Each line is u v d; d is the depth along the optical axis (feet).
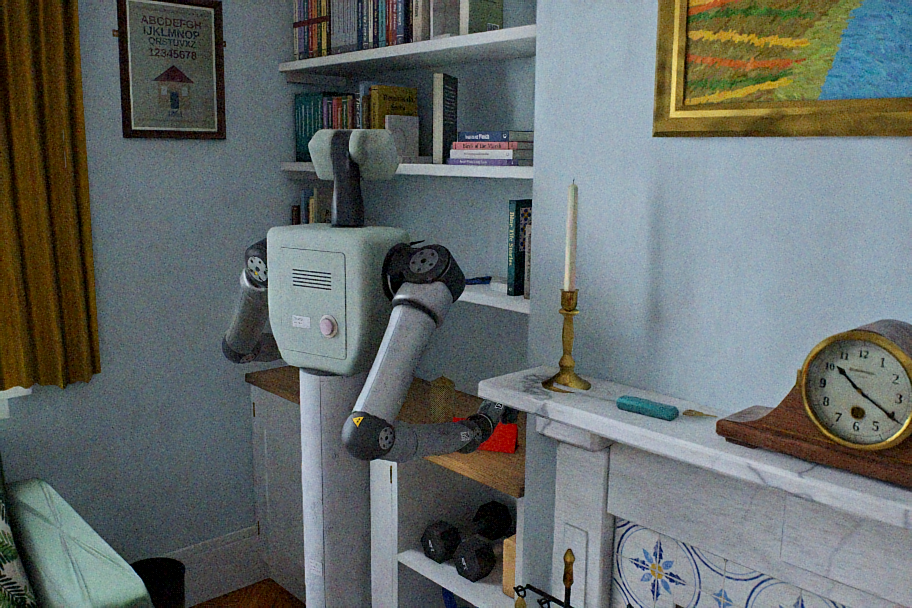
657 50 4.638
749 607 4.617
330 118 8.289
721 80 4.420
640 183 4.908
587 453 5.270
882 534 3.907
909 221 3.807
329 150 5.543
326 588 5.782
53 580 5.708
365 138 5.557
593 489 5.265
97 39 7.369
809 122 4.037
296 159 8.848
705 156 4.567
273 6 8.524
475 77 7.679
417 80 8.298
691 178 4.648
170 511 8.495
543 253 5.547
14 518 6.451
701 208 4.622
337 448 5.599
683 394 4.845
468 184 7.910
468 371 8.206
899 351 3.398
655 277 4.902
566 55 5.214
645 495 4.986
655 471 4.911
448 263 5.210
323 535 5.713
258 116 8.583
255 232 8.746
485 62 7.561
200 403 8.571
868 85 3.856
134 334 7.986
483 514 7.482
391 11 7.393
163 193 7.996
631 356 5.097
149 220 7.936
